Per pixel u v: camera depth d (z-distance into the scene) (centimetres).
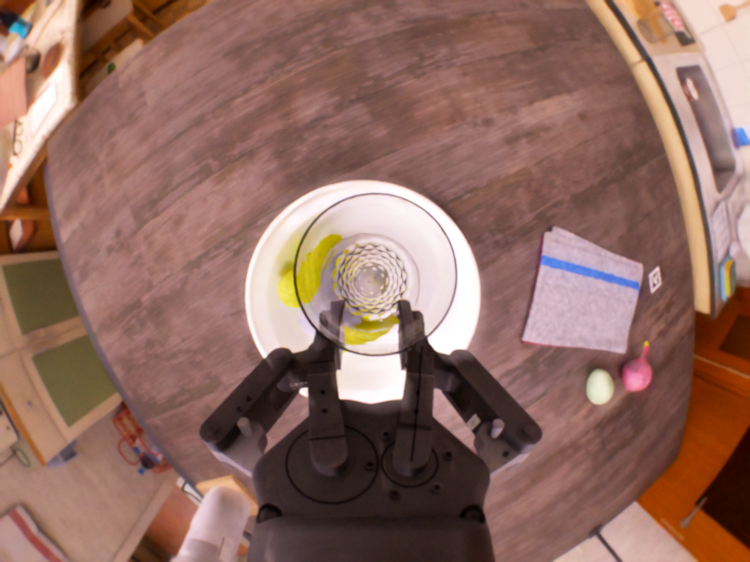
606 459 52.4
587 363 47.2
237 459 8.7
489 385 11.5
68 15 30.6
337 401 10.3
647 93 46.6
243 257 39.8
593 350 47.0
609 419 50.2
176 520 132.3
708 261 47.6
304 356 13.6
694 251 53.1
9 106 29.0
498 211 42.2
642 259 46.2
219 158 37.8
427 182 40.8
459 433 46.0
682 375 53.0
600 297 44.0
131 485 88.8
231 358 41.1
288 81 37.3
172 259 38.7
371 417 10.3
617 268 43.8
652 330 48.7
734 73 31.2
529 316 43.1
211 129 37.1
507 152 41.3
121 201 36.5
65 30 31.8
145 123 35.4
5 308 46.5
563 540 56.7
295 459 8.6
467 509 7.1
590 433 49.9
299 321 33.1
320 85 37.9
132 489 87.6
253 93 37.0
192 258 39.0
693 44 38.8
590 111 41.8
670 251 47.1
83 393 73.6
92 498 61.5
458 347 38.2
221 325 40.5
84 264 36.7
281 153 38.6
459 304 38.2
